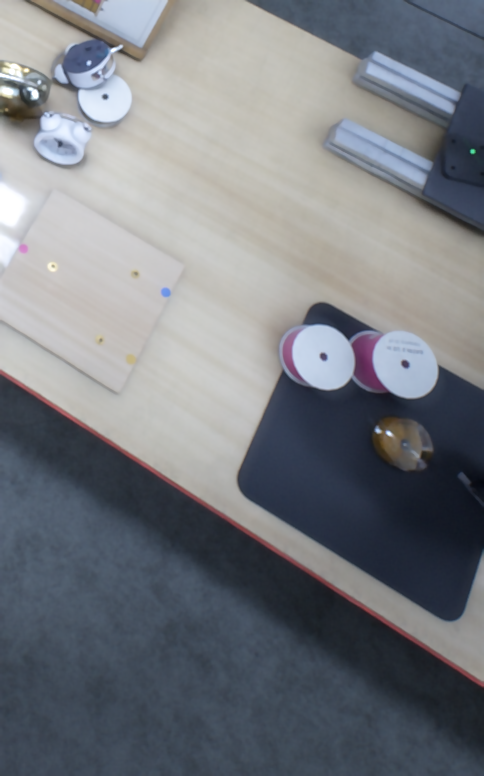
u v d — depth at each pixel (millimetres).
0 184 913
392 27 1948
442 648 749
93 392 830
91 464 1582
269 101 953
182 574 1512
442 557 774
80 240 878
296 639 1475
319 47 981
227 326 856
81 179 916
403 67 927
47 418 1613
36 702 1436
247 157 927
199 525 1543
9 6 999
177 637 1474
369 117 947
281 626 1482
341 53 978
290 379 834
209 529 1541
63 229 882
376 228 897
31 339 850
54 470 1577
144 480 1572
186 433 816
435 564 771
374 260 883
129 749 1412
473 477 800
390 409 823
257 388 833
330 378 794
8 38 983
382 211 904
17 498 1558
